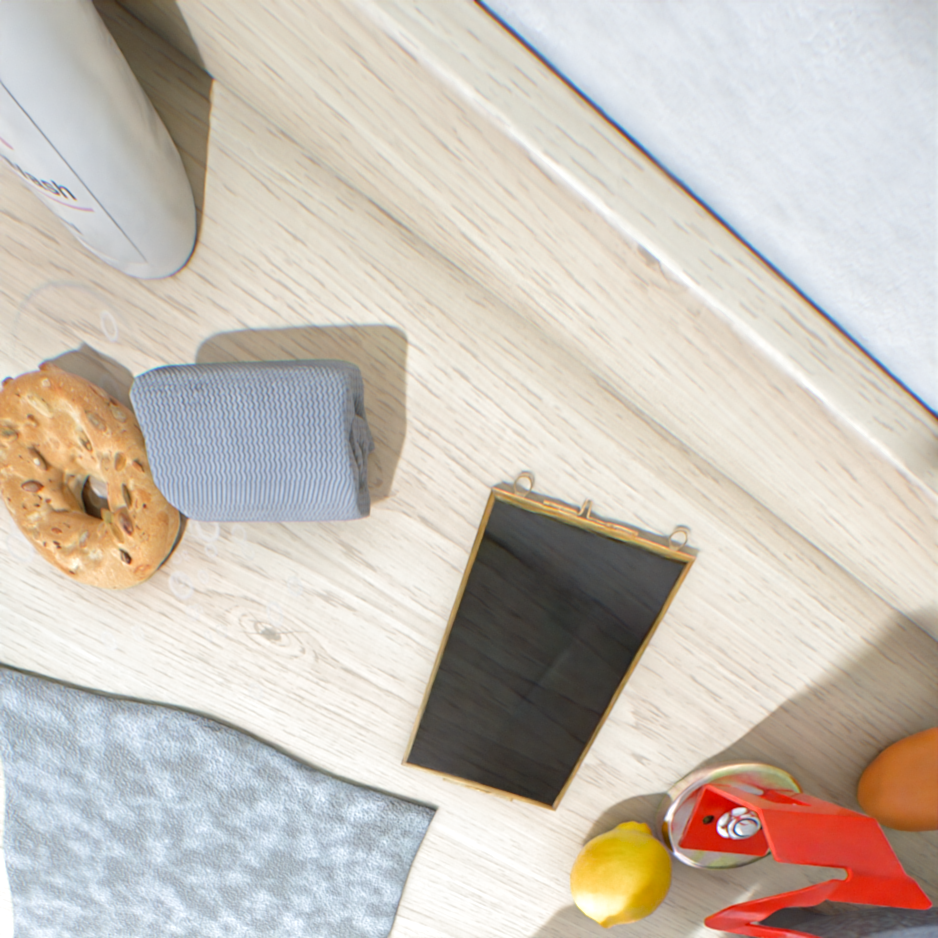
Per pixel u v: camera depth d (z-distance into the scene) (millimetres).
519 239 161
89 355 213
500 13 124
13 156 153
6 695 300
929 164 107
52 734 311
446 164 150
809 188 122
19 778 332
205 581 258
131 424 211
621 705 271
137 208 169
